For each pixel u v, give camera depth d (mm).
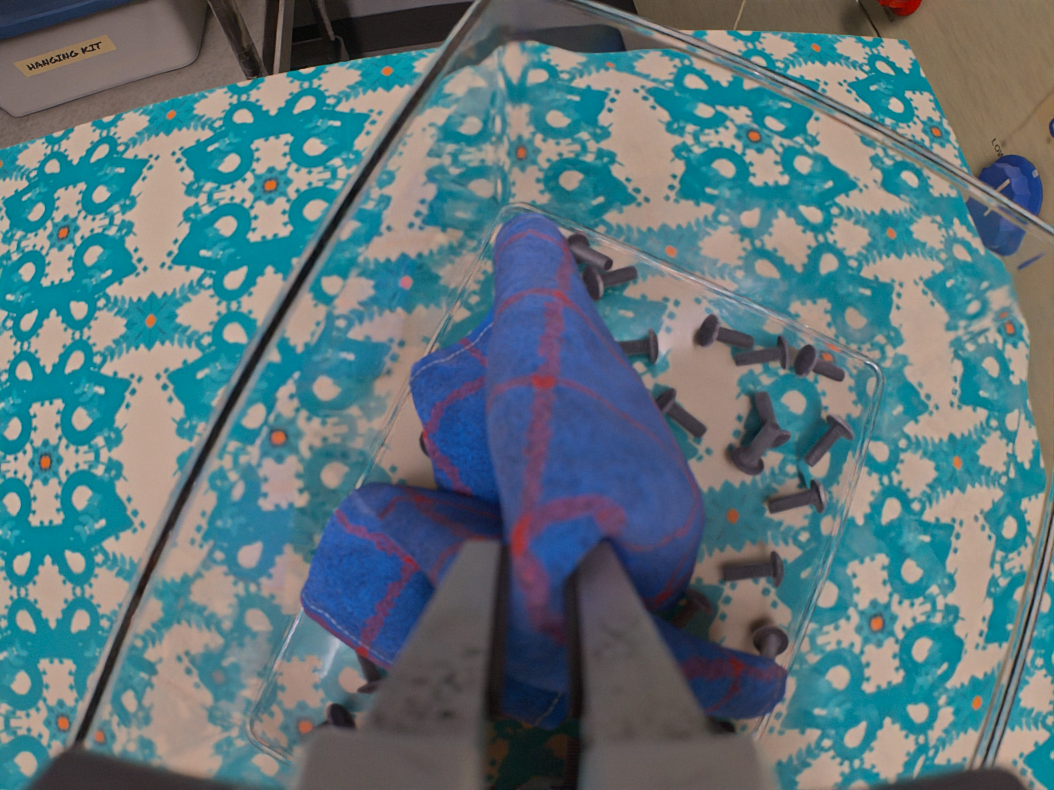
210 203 272
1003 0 317
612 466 102
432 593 189
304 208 272
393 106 287
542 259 180
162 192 274
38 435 242
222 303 259
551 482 95
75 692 213
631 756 56
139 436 243
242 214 271
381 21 1089
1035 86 310
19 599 222
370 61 295
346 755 55
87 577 226
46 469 238
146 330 256
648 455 116
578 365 140
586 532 89
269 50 616
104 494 236
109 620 222
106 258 265
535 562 86
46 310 258
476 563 94
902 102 299
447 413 205
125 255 265
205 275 263
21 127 595
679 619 211
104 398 247
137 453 241
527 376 130
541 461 102
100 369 250
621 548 125
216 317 258
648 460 114
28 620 220
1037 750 211
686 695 66
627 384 155
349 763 54
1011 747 211
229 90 290
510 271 180
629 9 1143
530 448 106
